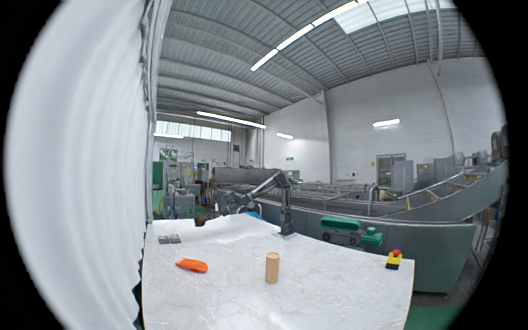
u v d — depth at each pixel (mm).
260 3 2640
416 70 3090
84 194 128
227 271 535
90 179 175
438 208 663
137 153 633
